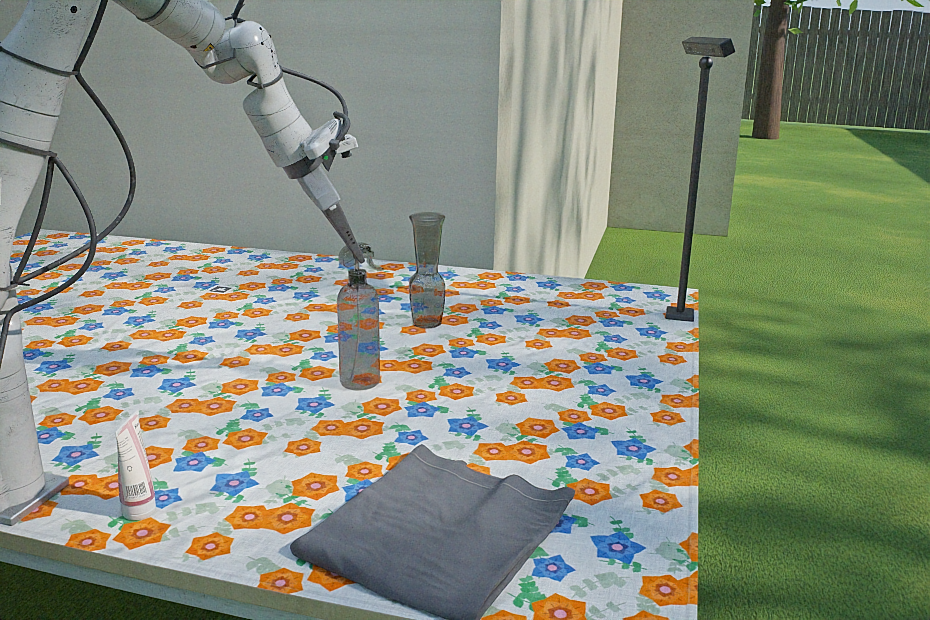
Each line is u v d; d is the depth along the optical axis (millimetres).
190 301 1829
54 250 2209
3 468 1004
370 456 1193
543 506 1059
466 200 2184
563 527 1033
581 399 1390
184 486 1103
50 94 899
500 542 985
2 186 900
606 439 1257
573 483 1134
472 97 2094
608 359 1559
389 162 2204
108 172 2433
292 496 1087
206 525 1019
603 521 1047
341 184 2258
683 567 959
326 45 2146
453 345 1611
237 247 2269
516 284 1996
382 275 2044
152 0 1004
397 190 2223
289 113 1204
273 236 2361
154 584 964
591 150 4355
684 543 1004
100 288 1904
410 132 2164
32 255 2159
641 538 1013
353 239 1308
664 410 1355
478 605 860
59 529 1000
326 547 949
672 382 1463
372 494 1065
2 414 987
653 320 1771
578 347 1614
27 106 884
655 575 944
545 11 2609
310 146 1188
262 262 2133
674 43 5348
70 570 995
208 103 2282
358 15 2100
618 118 5588
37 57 873
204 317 1732
